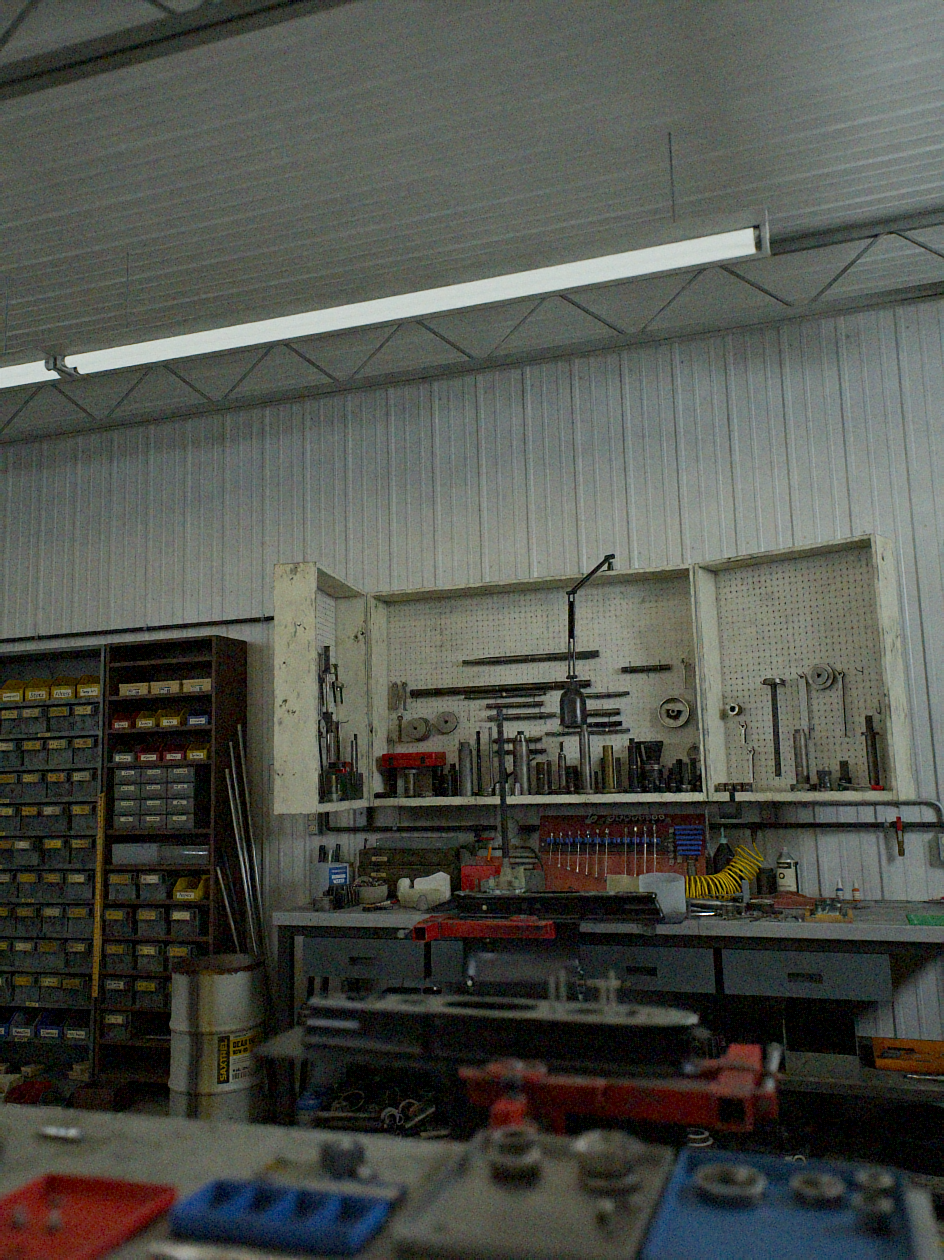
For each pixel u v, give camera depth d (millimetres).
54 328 4343
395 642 4870
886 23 2715
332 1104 4085
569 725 4171
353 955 4039
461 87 2904
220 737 4868
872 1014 4055
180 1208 1246
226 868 4762
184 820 4846
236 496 5308
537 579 4486
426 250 3787
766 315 3761
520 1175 1346
